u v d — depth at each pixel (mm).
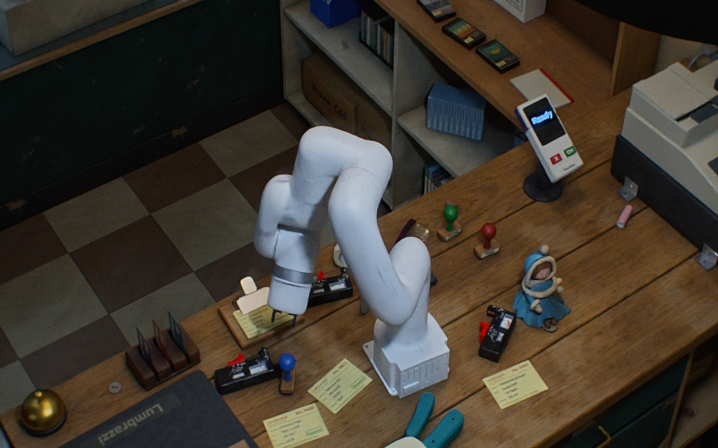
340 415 2221
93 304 3695
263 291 2392
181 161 4157
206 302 3707
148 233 3911
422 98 3659
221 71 4125
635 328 2376
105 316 3661
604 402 2259
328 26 3940
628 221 2586
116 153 4039
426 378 2251
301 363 2305
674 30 786
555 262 2326
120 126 3986
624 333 2367
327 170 2024
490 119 3632
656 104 2492
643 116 2540
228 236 3907
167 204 4007
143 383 2247
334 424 2207
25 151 3804
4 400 3434
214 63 4086
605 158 2728
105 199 4020
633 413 2421
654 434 2556
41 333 3611
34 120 3760
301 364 2304
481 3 3415
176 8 3845
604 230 2567
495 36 3305
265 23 4128
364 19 3823
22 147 3788
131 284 3755
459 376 2288
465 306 2412
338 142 2011
